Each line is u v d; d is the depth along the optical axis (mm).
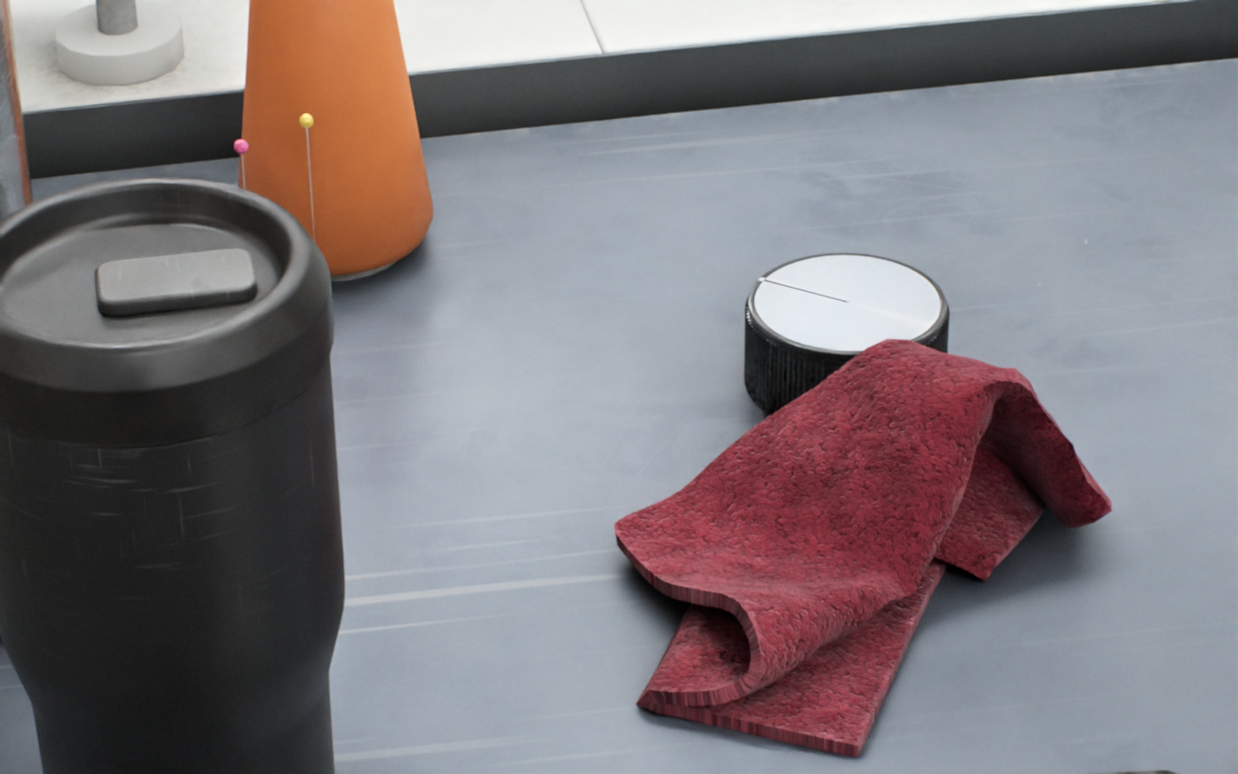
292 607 719
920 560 876
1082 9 1152
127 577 696
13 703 854
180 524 691
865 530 882
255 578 706
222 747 730
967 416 882
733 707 844
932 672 862
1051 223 1062
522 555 909
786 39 1135
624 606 888
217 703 718
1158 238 1053
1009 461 915
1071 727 842
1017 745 836
